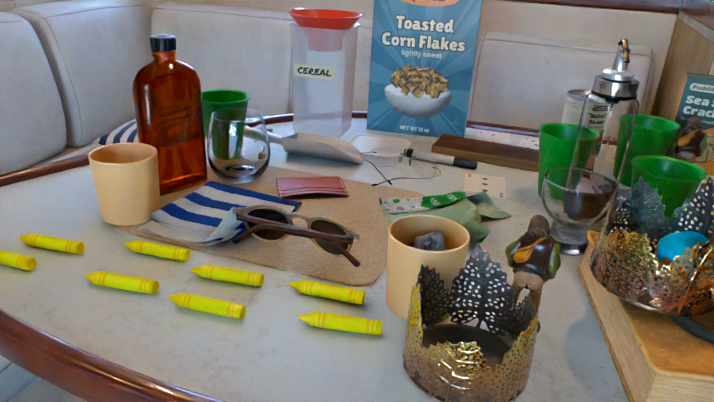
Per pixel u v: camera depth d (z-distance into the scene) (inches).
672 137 34.83
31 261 24.61
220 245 27.20
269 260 26.15
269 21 70.42
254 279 24.11
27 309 22.25
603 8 62.26
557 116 61.98
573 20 63.69
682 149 35.26
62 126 65.48
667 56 61.77
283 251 26.95
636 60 58.78
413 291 18.96
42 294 23.19
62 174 34.35
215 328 21.72
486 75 63.09
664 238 21.35
